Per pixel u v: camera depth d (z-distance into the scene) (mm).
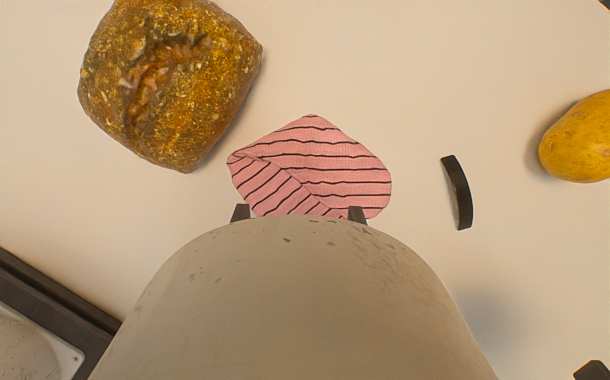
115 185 333
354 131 322
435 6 302
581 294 349
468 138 322
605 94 272
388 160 326
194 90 243
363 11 303
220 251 55
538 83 313
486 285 348
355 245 56
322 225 61
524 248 341
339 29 306
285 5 303
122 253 345
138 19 229
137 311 51
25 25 307
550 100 315
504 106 317
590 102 275
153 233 341
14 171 331
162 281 55
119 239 343
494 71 311
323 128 306
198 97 247
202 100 249
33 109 321
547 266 344
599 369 161
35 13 305
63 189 334
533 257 343
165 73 239
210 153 327
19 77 315
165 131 251
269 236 57
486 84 313
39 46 310
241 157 301
